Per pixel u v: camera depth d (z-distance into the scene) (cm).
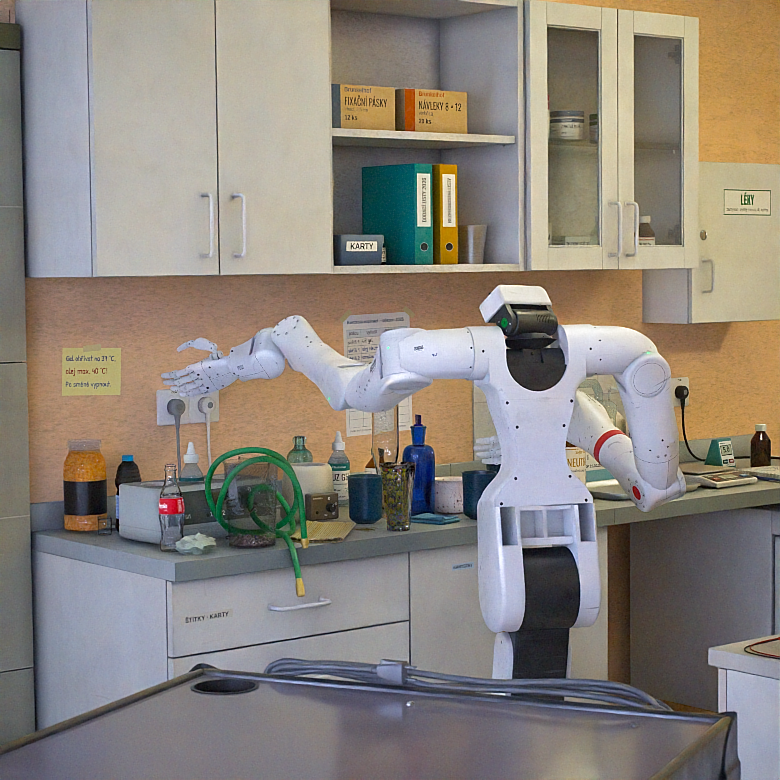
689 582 514.0
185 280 441.6
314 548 393.1
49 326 420.1
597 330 368.7
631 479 385.1
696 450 550.1
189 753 165.8
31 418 418.4
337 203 466.3
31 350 417.6
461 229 463.7
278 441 460.0
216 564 378.1
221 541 400.1
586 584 360.2
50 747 168.3
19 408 411.4
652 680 526.4
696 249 501.9
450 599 419.3
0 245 406.9
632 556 530.0
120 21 391.1
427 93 449.2
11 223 408.3
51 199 403.0
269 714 179.8
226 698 186.5
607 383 528.0
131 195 394.6
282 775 158.5
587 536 366.2
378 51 472.2
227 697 186.9
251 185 413.1
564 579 359.4
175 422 438.9
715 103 551.3
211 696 187.4
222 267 409.4
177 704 184.2
